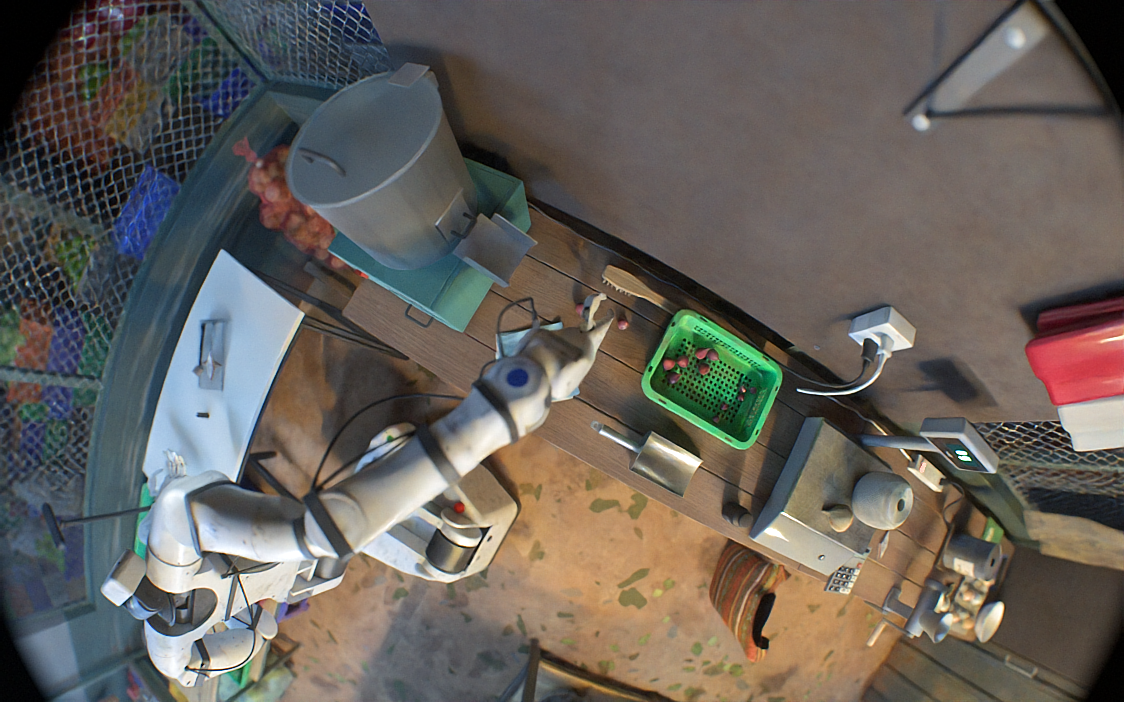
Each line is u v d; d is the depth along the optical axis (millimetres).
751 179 413
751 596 1163
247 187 997
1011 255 202
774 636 1446
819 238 428
